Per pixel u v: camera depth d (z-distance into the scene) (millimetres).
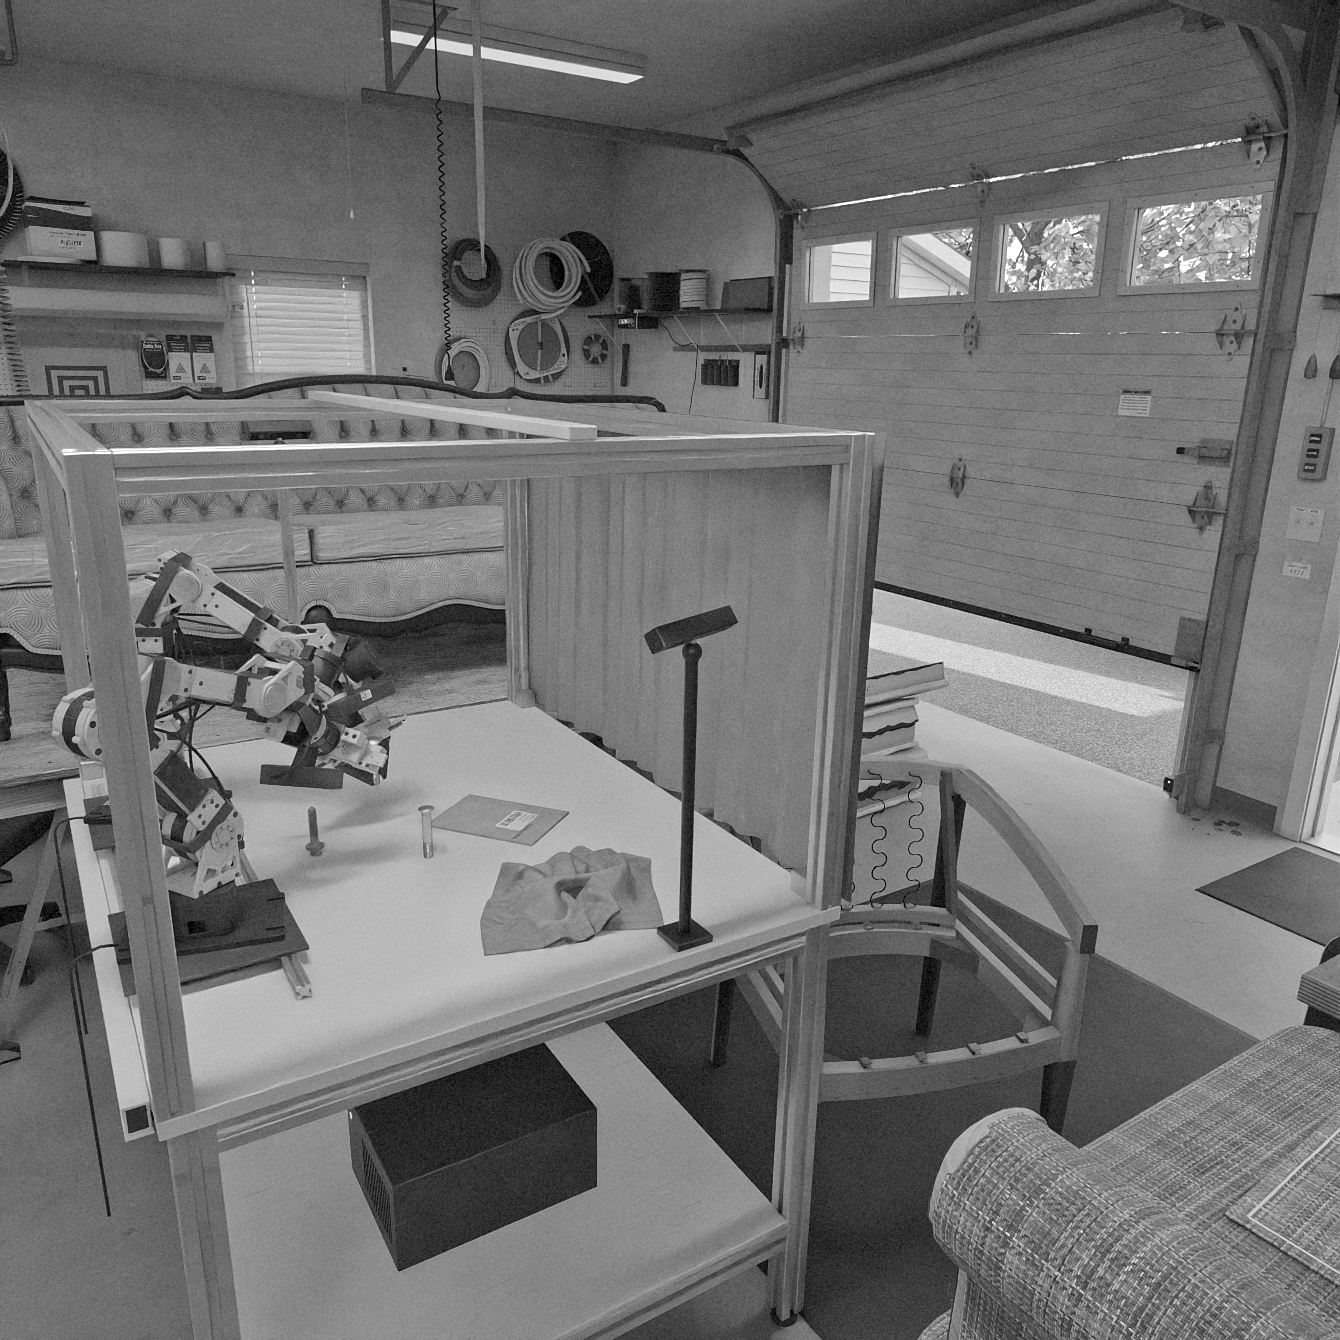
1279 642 3756
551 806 1968
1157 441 3955
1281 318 3574
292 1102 1229
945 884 2416
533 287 6622
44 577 2445
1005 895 3368
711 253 6203
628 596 2101
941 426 4821
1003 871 3528
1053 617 4451
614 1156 1907
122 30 4745
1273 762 3834
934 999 2613
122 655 1005
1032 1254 725
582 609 2286
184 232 5729
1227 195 3599
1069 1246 713
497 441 1161
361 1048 1271
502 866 1642
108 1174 2159
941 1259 1985
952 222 4584
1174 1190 932
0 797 2323
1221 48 3265
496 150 6527
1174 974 2945
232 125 5727
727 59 5021
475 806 1952
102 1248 1980
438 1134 1722
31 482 2870
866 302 5091
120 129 5459
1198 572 3891
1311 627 3658
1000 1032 2666
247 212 5870
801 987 1647
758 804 1836
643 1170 1875
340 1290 1623
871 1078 1950
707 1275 1696
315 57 5118
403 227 6341
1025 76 3782
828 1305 1884
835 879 1607
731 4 4249
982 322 4548
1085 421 4198
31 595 2432
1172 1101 1058
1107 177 3959
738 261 6004
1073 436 4253
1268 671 3803
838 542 1473
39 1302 1866
